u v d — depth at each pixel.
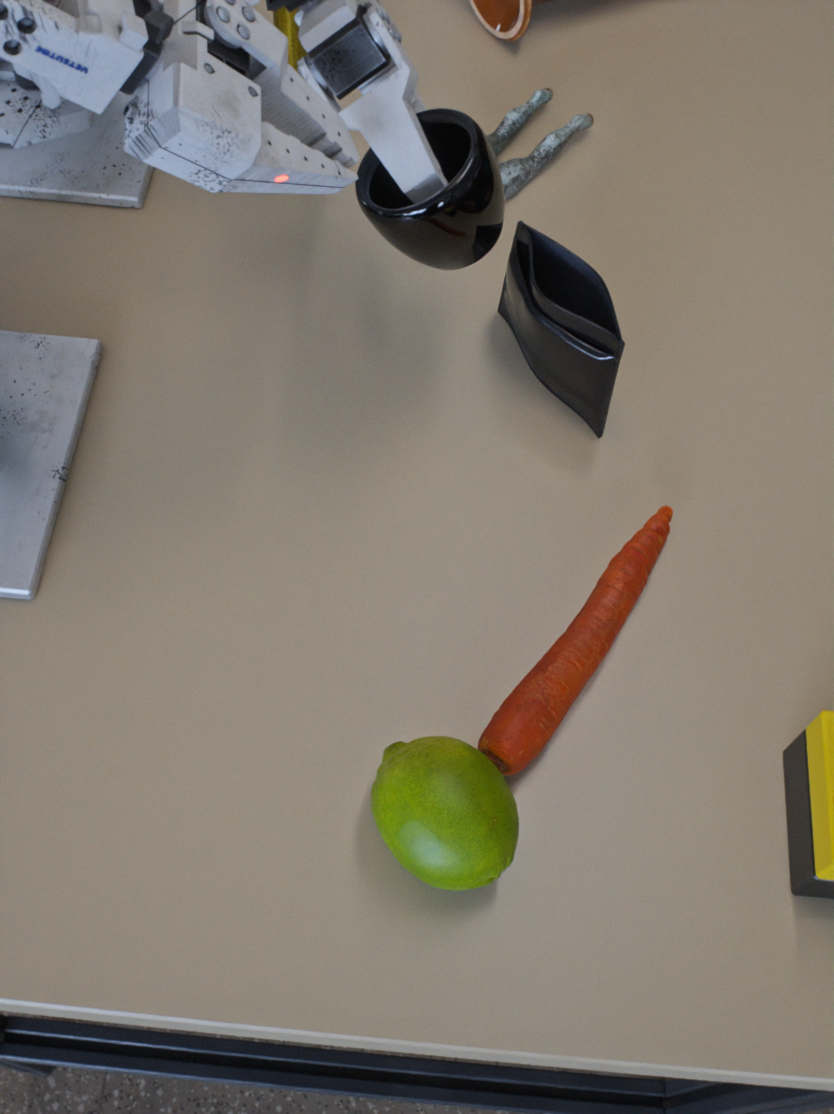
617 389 0.641
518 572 0.584
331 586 0.575
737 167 0.728
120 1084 1.142
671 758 0.541
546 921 0.503
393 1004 0.484
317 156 0.477
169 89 0.420
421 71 0.755
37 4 0.381
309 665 0.555
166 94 0.421
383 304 0.661
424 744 0.491
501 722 0.518
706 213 0.708
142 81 0.432
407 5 0.786
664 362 0.651
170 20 0.418
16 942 0.488
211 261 0.670
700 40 0.784
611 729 0.547
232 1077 0.954
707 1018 0.487
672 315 0.668
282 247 0.678
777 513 0.608
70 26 0.388
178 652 0.554
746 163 0.730
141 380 0.628
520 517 0.599
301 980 0.487
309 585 0.575
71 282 0.658
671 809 0.530
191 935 0.493
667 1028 0.485
